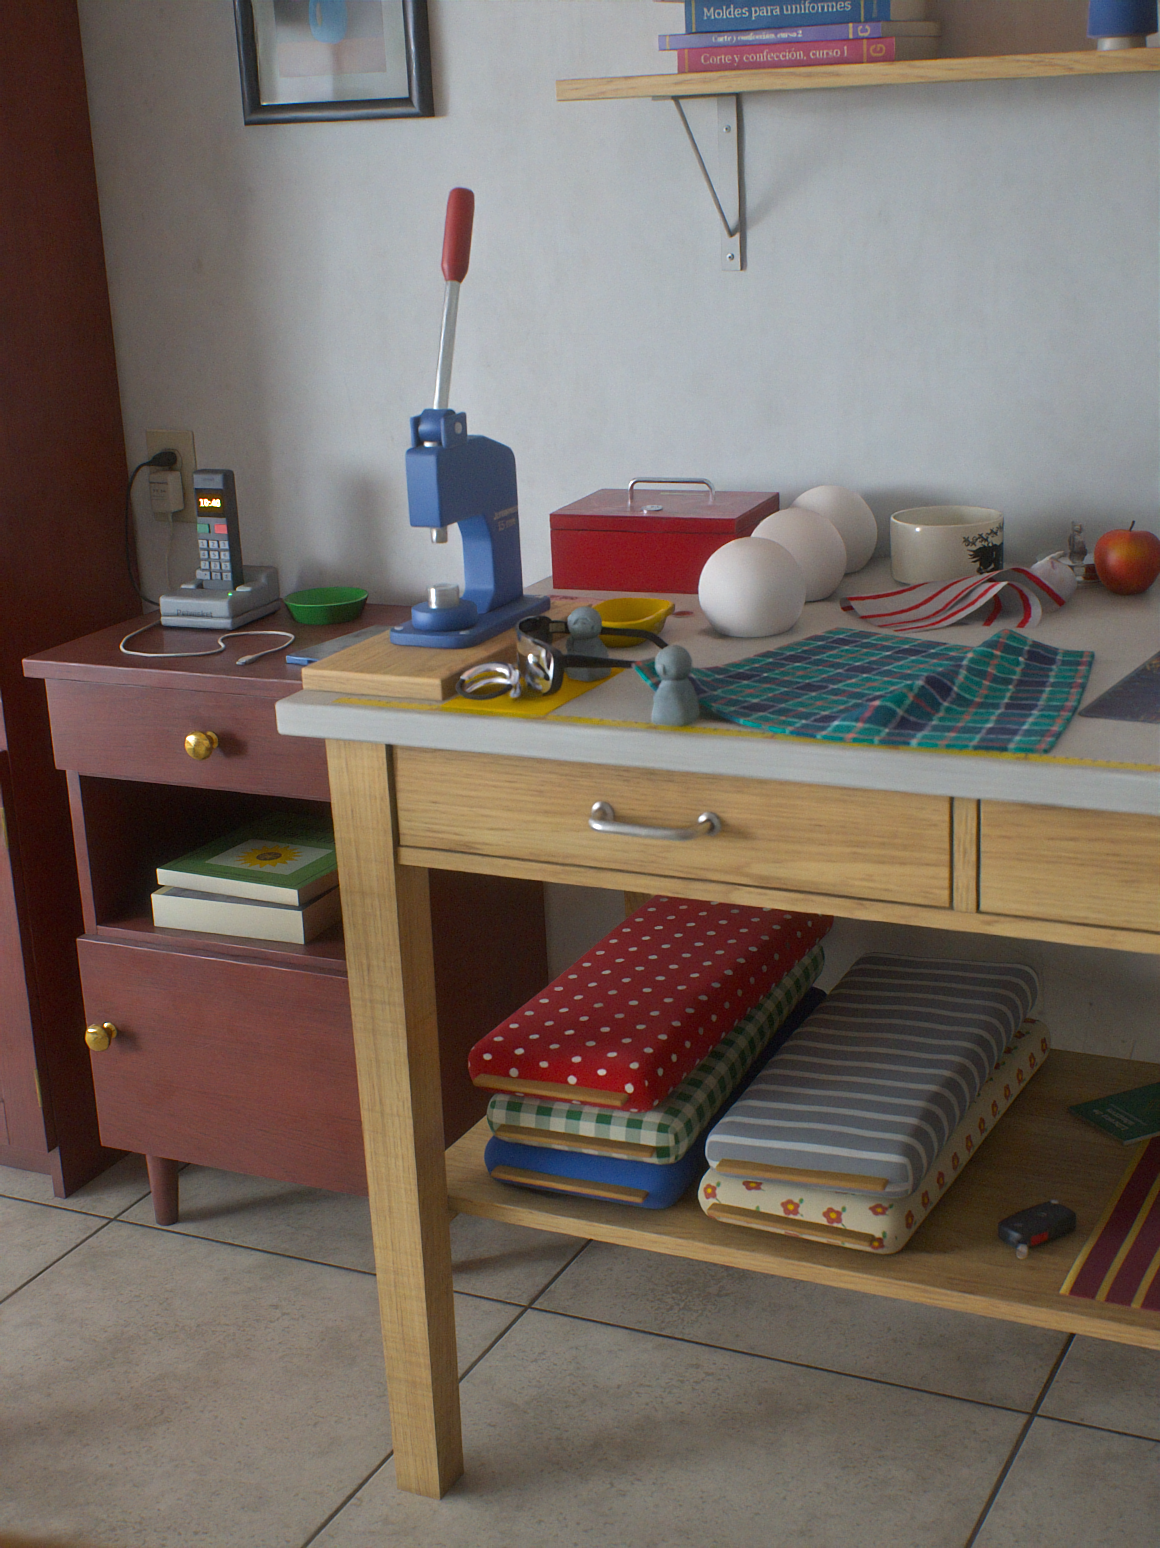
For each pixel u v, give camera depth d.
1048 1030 2.301
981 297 2.253
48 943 2.706
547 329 2.474
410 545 2.632
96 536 2.721
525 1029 2.104
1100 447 2.244
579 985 2.190
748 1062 2.176
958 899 1.725
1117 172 2.161
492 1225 2.663
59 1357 2.426
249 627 2.557
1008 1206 2.029
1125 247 2.177
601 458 2.490
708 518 2.212
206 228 2.630
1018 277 2.231
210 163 2.602
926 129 2.229
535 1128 2.062
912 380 2.309
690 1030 2.076
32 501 2.609
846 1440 2.207
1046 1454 2.169
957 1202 2.040
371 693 1.915
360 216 2.536
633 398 2.452
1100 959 2.401
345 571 2.683
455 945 2.473
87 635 2.557
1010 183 2.208
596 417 2.479
